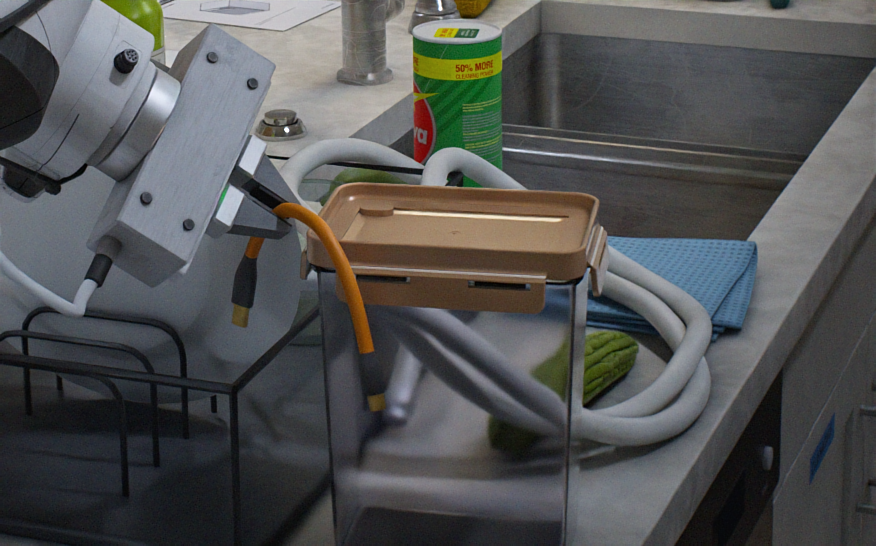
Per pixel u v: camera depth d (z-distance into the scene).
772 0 2.450
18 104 1.019
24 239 1.391
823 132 2.421
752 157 2.064
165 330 1.374
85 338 1.410
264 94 1.228
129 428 1.406
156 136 1.163
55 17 1.040
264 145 1.213
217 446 1.376
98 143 1.148
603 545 1.262
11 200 1.381
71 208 1.365
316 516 1.308
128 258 1.166
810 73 2.414
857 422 2.051
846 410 1.993
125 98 1.146
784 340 1.588
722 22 2.441
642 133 2.507
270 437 1.387
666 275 1.637
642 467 1.358
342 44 2.215
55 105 1.141
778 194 2.059
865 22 2.382
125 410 1.302
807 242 1.731
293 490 1.314
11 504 1.308
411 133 2.184
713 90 2.463
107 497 1.313
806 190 1.852
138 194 1.151
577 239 1.201
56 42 1.042
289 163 1.514
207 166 1.177
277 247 1.340
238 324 1.261
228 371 1.400
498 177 1.605
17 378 1.488
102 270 1.144
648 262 1.665
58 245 1.383
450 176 1.577
